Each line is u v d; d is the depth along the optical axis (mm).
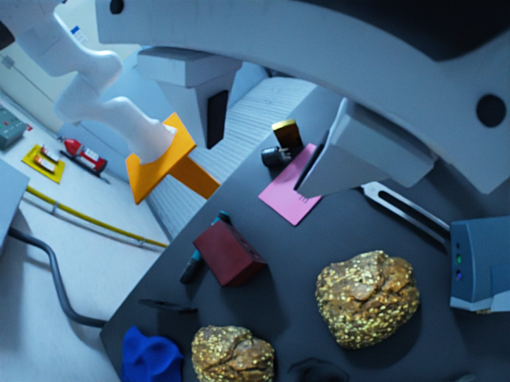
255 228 263
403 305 117
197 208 1389
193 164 700
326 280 172
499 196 120
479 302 69
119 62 362
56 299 255
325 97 343
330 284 167
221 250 209
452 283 117
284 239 238
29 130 611
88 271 449
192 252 283
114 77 380
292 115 351
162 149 569
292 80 1796
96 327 266
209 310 223
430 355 87
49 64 187
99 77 335
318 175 64
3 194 202
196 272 261
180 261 282
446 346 82
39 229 368
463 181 162
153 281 282
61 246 419
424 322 115
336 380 118
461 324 87
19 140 480
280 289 207
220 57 55
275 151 280
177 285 261
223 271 194
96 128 1135
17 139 466
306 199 252
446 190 172
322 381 123
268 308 199
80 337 224
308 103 352
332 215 229
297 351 158
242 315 205
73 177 822
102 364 202
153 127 534
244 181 313
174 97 65
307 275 204
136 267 700
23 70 469
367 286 143
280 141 294
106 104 392
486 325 66
